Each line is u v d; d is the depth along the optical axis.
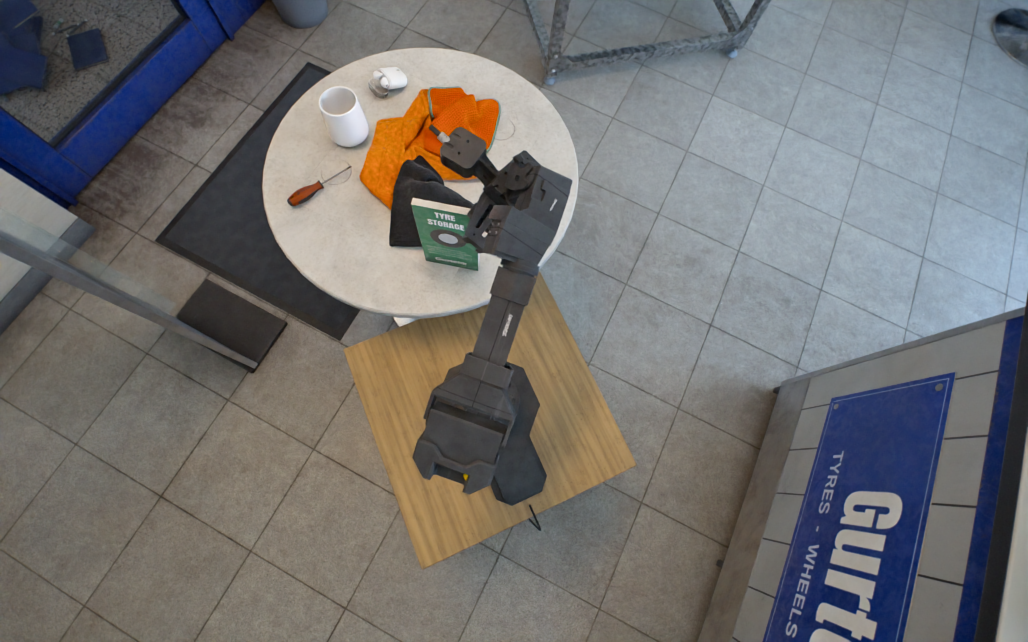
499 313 0.553
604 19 2.166
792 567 1.109
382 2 2.136
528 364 1.027
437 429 0.556
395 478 0.941
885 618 0.829
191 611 1.357
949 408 0.912
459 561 1.432
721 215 1.862
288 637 1.348
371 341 1.027
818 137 2.008
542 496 0.943
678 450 1.567
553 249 0.961
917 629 0.769
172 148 1.844
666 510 1.506
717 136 1.983
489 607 1.396
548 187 0.535
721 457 1.566
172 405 1.537
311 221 0.954
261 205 1.777
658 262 1.783
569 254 1.776
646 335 1.689
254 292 1.671
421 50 1.108
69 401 1.525
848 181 1.943
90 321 1.612
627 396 1.617
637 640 1.386
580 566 1.443
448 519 0.922
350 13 2.107
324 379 1.587
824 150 1.988
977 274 1.832
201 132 1.873
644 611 1.411
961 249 1.865
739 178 1.921
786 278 1.787
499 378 0.549
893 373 1.102
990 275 1.834
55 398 1.526
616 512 1.497
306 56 2.018
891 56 2.180
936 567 0.789
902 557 0.855
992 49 2.228
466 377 0.553
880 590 0.865
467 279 0.929
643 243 1.806
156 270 1.681
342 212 0.963
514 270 0.541
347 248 0.939
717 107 2.033
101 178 1.788
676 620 1.407
